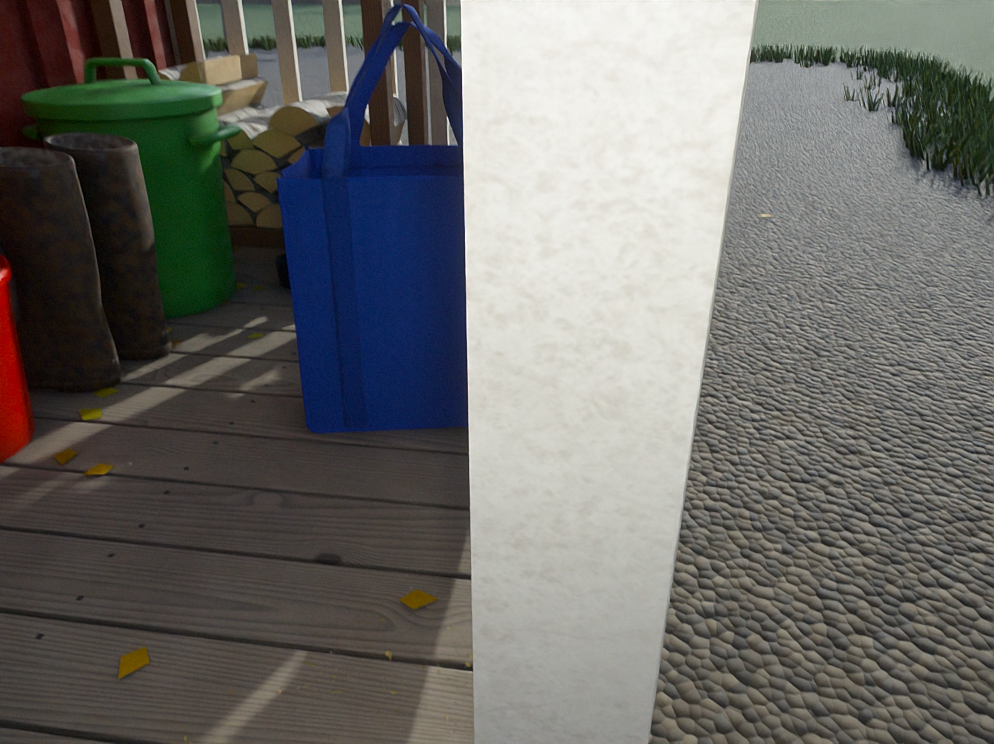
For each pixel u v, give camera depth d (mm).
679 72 227
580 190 248
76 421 1155
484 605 343
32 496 976
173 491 987
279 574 848
